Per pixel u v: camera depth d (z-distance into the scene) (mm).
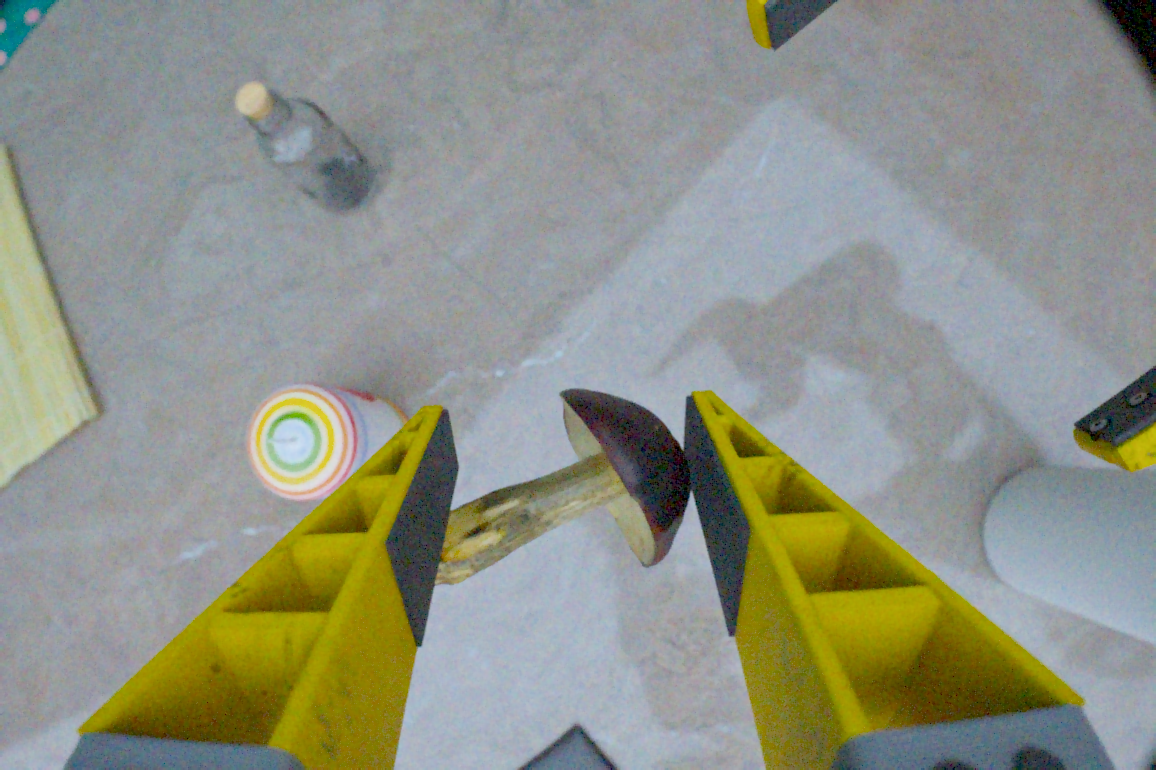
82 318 375
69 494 371
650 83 333
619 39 336
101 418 369
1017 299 302
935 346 307
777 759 66
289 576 78
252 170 362
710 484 94
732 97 326
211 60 371
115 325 371
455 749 331
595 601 325
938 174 310
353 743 63
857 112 317
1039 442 298
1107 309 295
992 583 298
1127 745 282
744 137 325
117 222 374
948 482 304
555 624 327
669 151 330
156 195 371
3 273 377
